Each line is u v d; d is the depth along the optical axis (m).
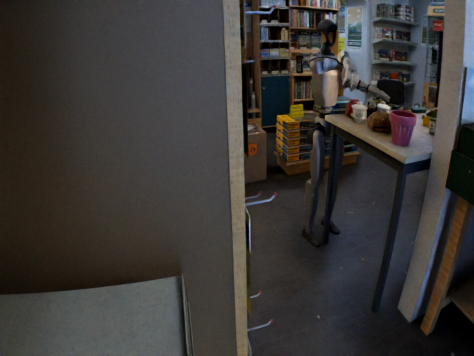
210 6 0.259
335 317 1.412
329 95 1.747
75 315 0.241
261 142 2.870
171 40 0.260
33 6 0.213
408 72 5.096
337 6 4.332
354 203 2.452
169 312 0.252
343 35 5.789
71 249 0.295
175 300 0.265
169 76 0.270
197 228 0.327
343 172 3.055
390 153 1.166
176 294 0.272
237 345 0.402
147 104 0.273
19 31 0.216
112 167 0.282
